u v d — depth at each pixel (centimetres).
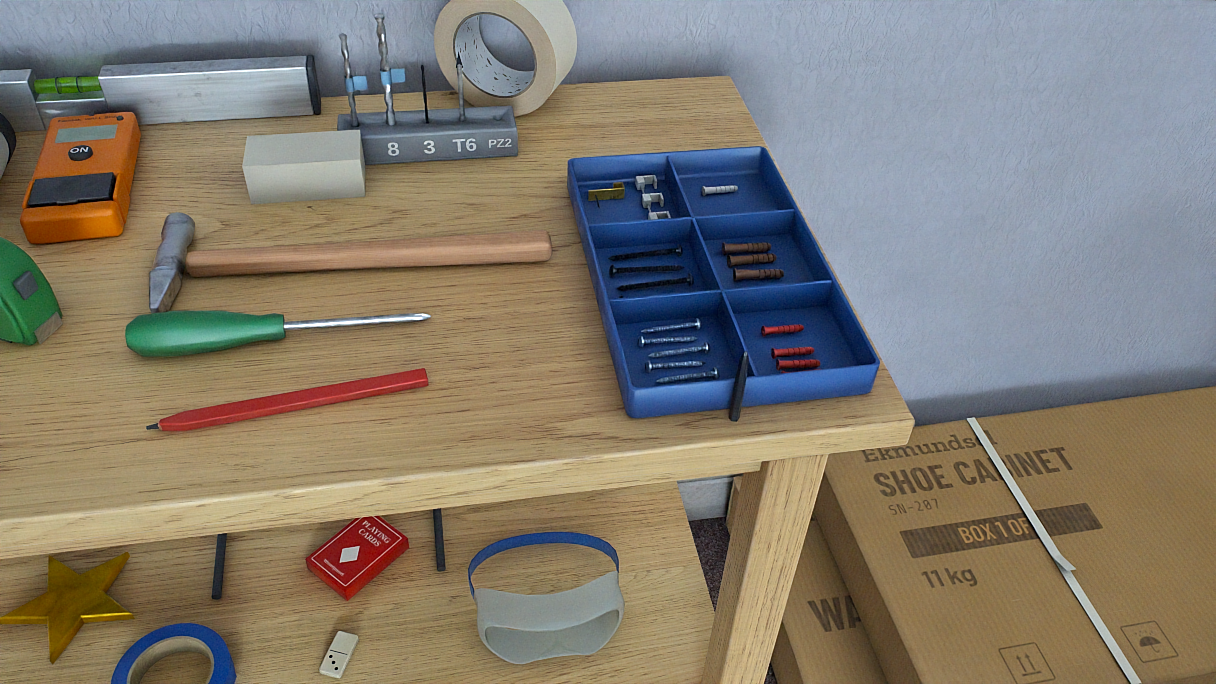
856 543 124.6
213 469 61.9
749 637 89.7
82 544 68.1
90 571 110.1
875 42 104.5
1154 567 122.7
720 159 86.1
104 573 110.0
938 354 139.4
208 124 90.4
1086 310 138.7
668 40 100.2
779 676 130.9
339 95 97.9
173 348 67.5
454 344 70.8
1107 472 133.5
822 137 111.4
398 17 93.7
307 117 91.9
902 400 68.5
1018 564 122.3
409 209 82.2
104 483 60.8
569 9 96.2
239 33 92.1
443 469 62.6
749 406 67.6
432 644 106.9
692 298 72.1
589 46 99.1
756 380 65.7
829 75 106.2
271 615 108.6
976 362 142.0
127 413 64.9
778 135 110.1
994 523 126.7
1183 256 134.8
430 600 110.8
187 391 66.6
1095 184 123.2
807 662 122.5
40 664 103.5
